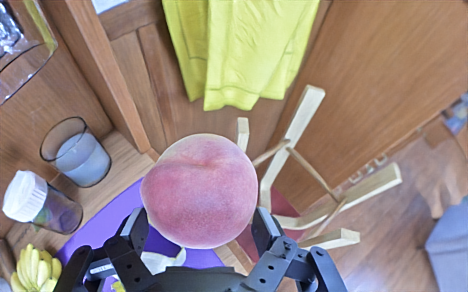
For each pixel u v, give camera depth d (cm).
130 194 25.4
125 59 15.2
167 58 17.8
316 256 8.2
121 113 16.4
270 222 10.2
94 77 12.2
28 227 27.4
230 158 8.5
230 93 23.5
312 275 9.0
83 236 26.2
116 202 25.6
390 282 101.5
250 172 9.1
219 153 8.5
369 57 13.2
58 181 26.7
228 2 7.2
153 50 15.2
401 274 100.0
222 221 9.8
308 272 9.0
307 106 25.1
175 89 25.2
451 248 60.9
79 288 8.2
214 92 21.3
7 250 26.3
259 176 92.7
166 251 25.3
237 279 7.6
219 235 10.8
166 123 32.8
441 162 84.4
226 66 17.4
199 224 9.9
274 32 10.4
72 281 7.9
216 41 12.2
